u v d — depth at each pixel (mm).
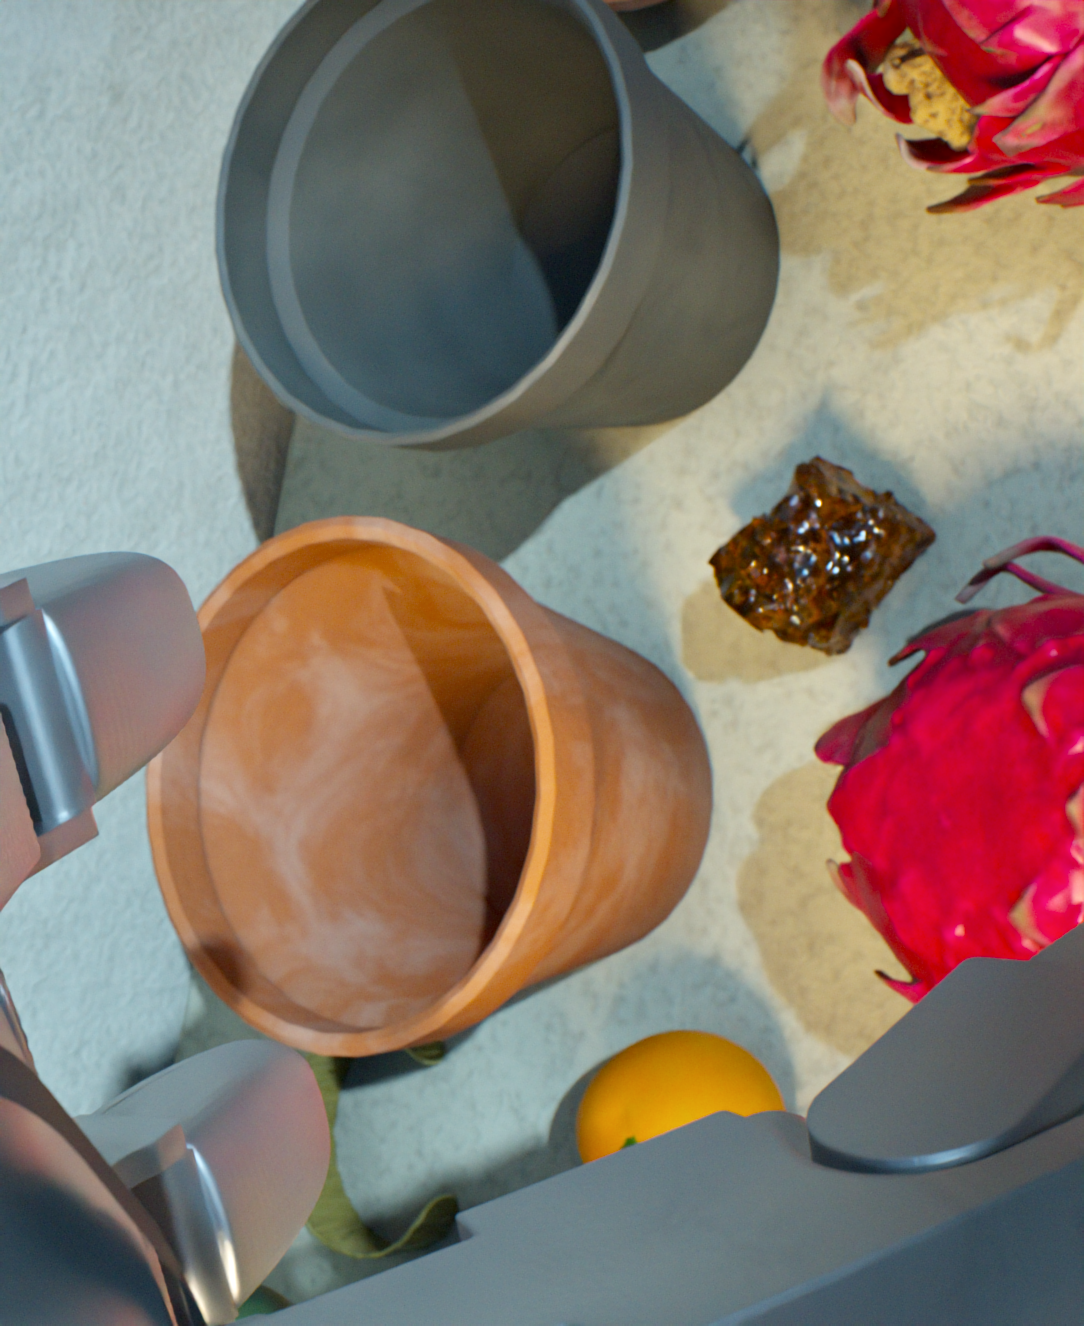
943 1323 109
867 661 505
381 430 508
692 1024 545
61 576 218
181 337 627
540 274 567
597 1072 524
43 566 224
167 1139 222
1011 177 428
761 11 517
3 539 606
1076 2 373
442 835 591
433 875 584
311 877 563
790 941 523
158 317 620
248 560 523
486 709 585
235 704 551
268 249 538
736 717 534
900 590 497
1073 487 461
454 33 511
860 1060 128
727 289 496
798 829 521
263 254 537
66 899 658
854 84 448
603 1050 566
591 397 494
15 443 599
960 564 485
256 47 615
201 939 540
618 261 444
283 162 534
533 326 570
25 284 587
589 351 459
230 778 556
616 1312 110
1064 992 127
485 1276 118
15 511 606
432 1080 609
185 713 228
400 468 615
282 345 530
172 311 622
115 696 215
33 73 568
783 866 524
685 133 473
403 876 578
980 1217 108
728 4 524
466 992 476
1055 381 463
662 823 514
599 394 494
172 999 699
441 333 556
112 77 585
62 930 660
